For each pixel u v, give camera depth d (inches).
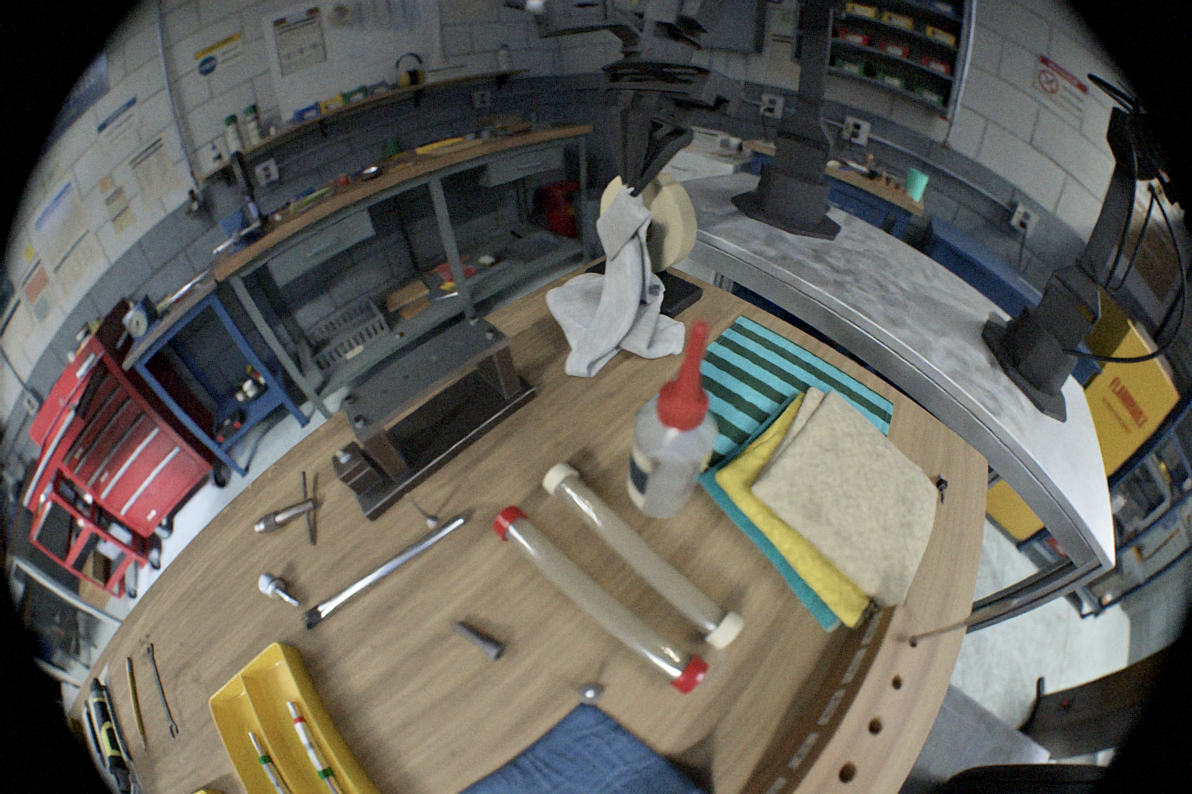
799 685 5.99
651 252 13.57
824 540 7.28
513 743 5.45
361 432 7.50
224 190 32.07
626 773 5.00
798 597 7.30
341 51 31.67
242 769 2.75
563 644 7.00
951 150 27.81
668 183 11.44
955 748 10.28
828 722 4.46
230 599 6.39
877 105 32.30
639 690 6.30
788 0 27.89
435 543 8.31
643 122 8.15
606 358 12.55
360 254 62.96
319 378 52.33
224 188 31.85
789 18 30.51
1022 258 26.97
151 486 28.94
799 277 15.19
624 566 8.21
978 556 7.10
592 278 15.32
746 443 10.06
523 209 87.02
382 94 40.32
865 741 3.72
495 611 7.44
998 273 23.23
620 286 12.35
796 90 40.05
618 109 8.78
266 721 4.11
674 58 7.15
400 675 6.19
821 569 7.12
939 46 16.13
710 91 6.40
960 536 7.69
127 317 18.72
